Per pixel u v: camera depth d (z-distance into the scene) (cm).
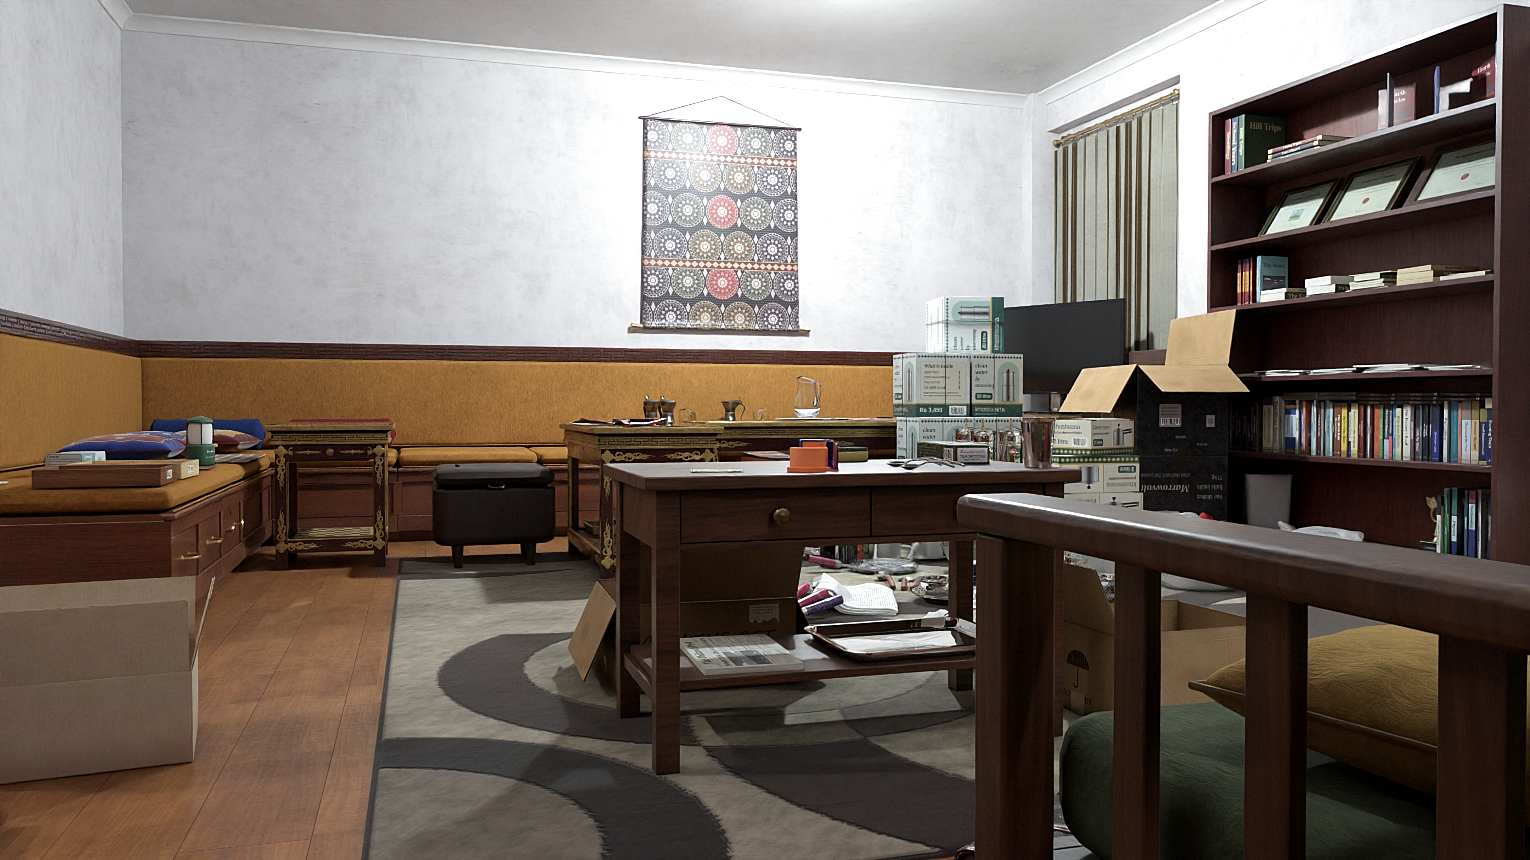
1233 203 535.6
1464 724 52.1
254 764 211.3
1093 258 692.0
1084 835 90.0
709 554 256.7
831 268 703.9
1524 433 394.6
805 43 630.5
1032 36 618.3
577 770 205.6
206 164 599.4
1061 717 226.7
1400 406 445.3
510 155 645.4
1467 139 434.9
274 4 569.6
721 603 264.1
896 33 613.4
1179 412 500.4
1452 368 410.1
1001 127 736.7
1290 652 62.6
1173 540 68.0
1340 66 457.0
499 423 635.4
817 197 700.4
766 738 225.4
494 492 455.7
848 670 218.1
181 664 211.3
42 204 463.3
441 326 636.1
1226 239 534.8
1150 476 499.9
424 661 293.0
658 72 667.7
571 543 504.2
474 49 634.0
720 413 673.0
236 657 301.0
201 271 599.6
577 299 658.1
